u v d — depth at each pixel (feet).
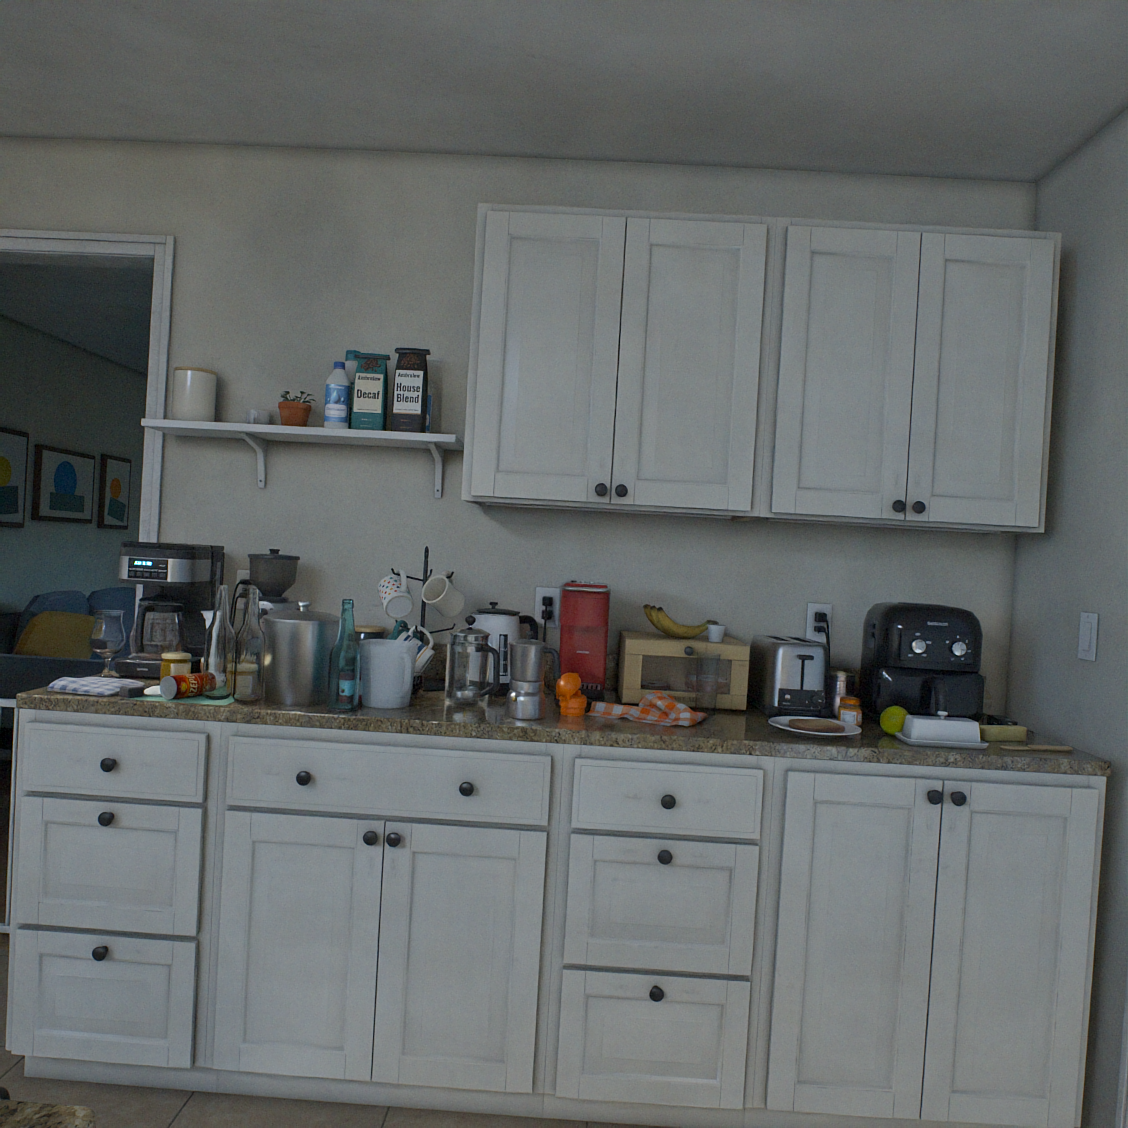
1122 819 6.504
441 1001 6.379
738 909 6.312
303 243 8.528
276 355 8.545
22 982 6.454
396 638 7.992
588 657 7.788
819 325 7.341
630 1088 6.346
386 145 8.370
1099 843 6.306
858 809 6.308
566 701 6.952
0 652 15.179
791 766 6.358
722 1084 6.328
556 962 6.416
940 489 7.337
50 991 6.464
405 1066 6.387
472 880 6.364
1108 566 6.870
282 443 8.552
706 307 7.356
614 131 7.842
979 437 7.308
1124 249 6.878
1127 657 6.564
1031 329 7.284
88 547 19.292
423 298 8.503
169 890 6.443
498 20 6.286
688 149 8.103
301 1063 6.407
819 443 7.343
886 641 7.299
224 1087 6.739
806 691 7.347
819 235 7.323
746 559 8.447
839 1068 6.312
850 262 7.336
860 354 7.327
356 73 7.106
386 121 7.892
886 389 7.330
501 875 6.367
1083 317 7.415
